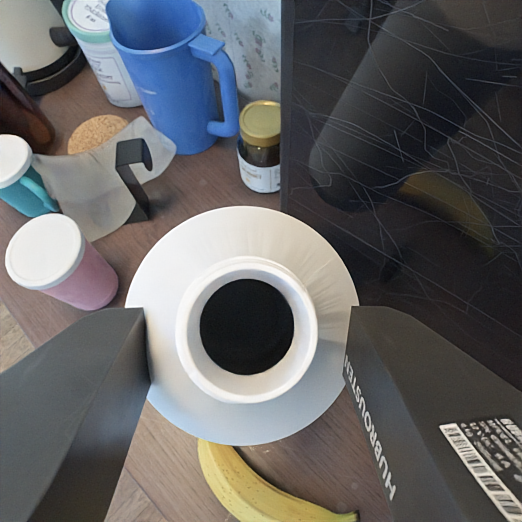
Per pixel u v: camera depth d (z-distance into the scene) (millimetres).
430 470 55
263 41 456
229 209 121
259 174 427
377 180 187
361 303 330
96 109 546
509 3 100
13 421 59
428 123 142
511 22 102
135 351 89
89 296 375
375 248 240
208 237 100
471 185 152
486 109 122
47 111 550
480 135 131
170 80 381
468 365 76
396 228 209
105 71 481
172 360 85
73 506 56
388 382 73
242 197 469
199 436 113
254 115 394
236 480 308
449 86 124
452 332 267
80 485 58
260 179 436
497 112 120
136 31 408
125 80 496
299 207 258
